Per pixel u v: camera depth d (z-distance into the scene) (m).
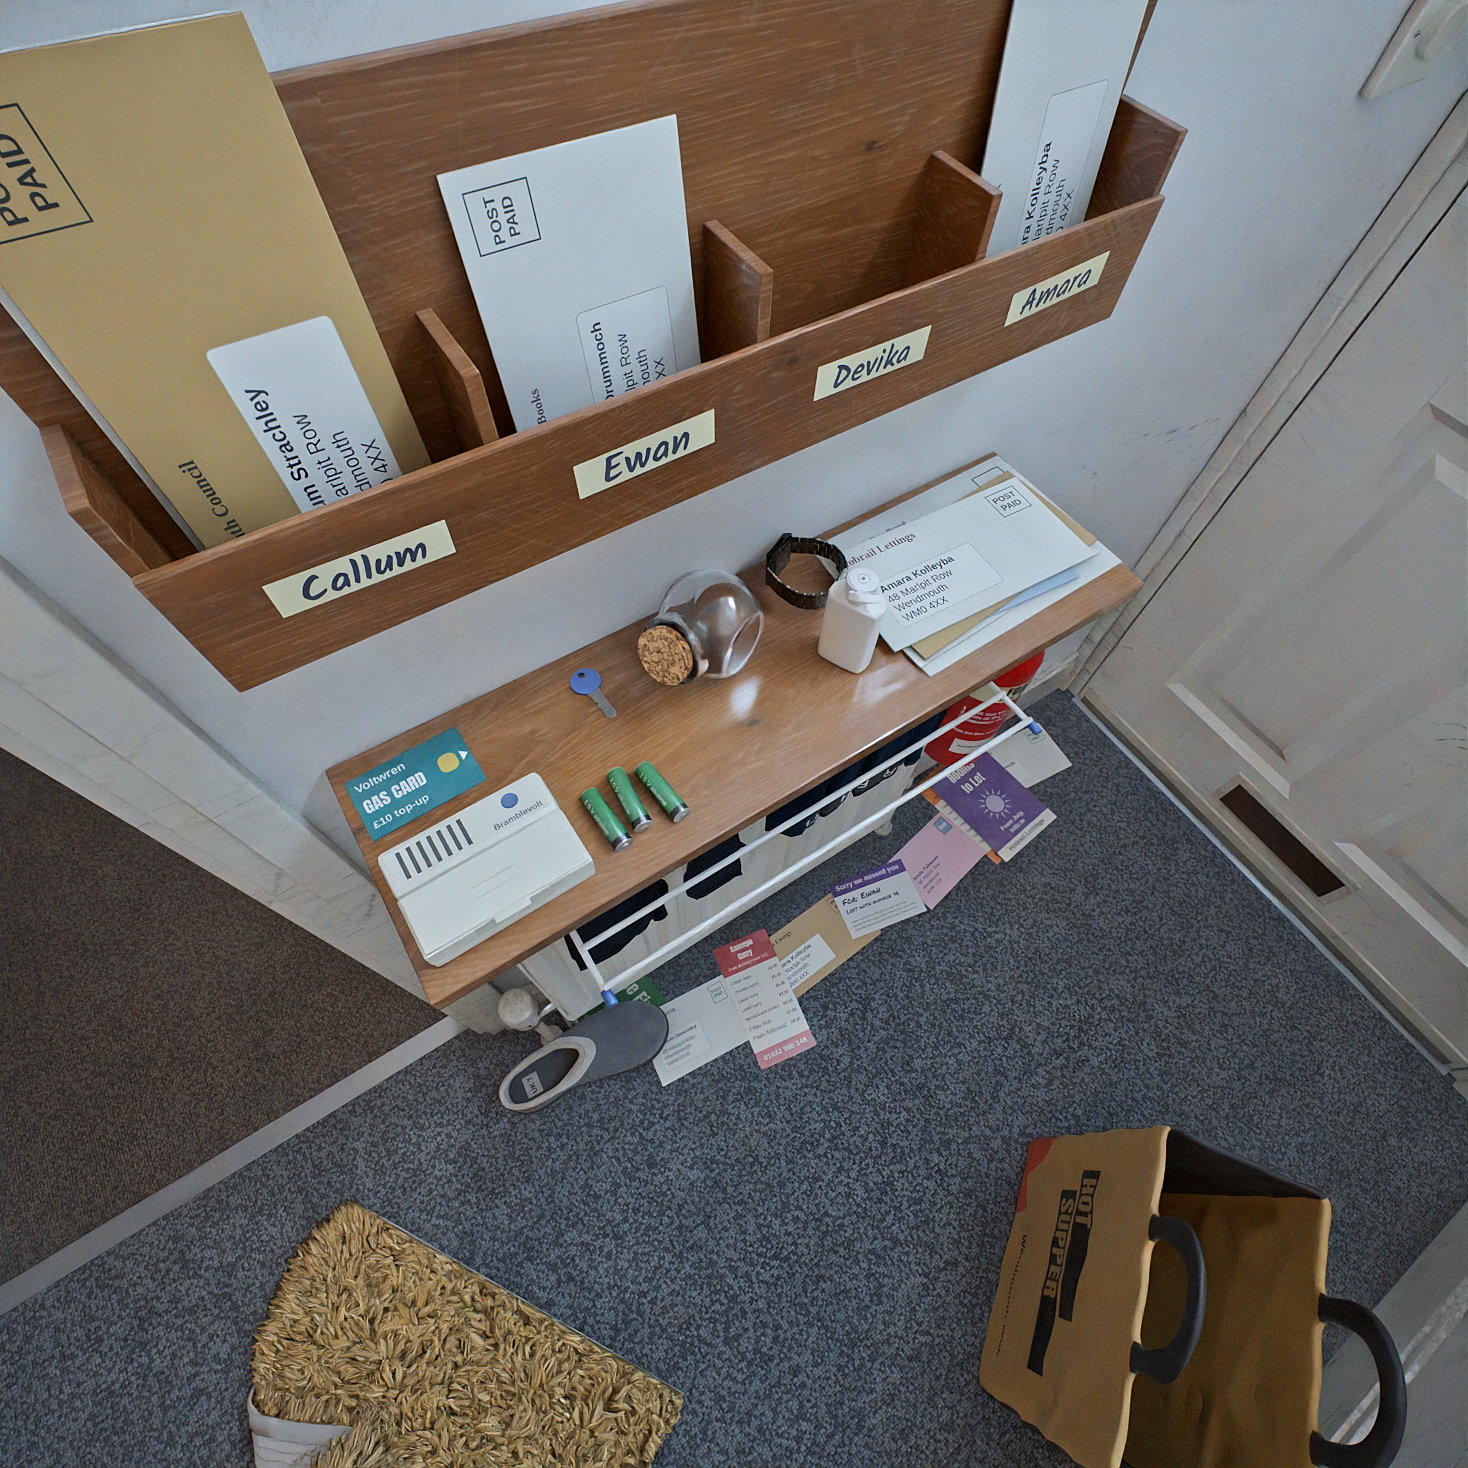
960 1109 1.245
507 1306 1.079
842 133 0.406
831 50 0.370
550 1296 1.107
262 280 0.304
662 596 0.640
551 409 0.411
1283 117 0.619
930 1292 1.126
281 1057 1.244
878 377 0.477
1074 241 0.483
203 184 0.275
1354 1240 1.179
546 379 0.399
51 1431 1.019
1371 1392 1.009
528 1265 1.124
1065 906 1.416
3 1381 1.041
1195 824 1.507
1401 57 0.626
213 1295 1.094
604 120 0.338
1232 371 0.943
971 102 0.436
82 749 0.428
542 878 0.500
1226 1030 1.321
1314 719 1.211
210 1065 1.235
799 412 0.461
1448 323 0.848
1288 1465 0.748
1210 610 1.269
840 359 0.446
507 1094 1.198
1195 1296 0.703
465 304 0.365
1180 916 1.416
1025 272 0.480
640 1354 1.079
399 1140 1.194
